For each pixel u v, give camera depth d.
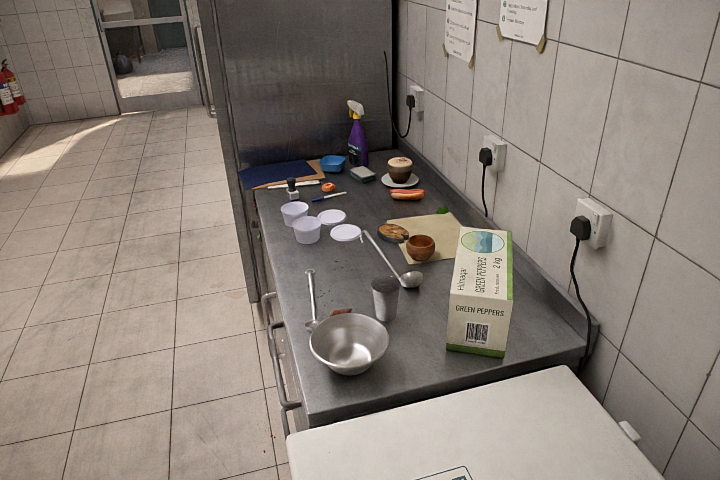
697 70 0.822
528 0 1.224
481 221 1.628
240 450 1.967
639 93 0.950
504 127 1.447
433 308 1.325
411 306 1.335
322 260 1.538
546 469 0.919
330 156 2.156
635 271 1.039
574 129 1.153
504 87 1.411
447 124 1.821
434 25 1.785
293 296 1.388
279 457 1.935
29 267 3.147
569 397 1.062
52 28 5.349
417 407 1.054
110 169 4.505
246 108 2.078
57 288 2.942
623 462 0.924
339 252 1.574
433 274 1.458
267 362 2.379
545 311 1.300
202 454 1.954
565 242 1.257
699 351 0.911
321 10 1.972
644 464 0.918
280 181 2.024
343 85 2.142
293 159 2.243
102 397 2.215
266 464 1.910
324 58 2.066
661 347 1.001
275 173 2.092
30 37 5.331
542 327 1.247
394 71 2.274
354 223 1.731
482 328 1.130
